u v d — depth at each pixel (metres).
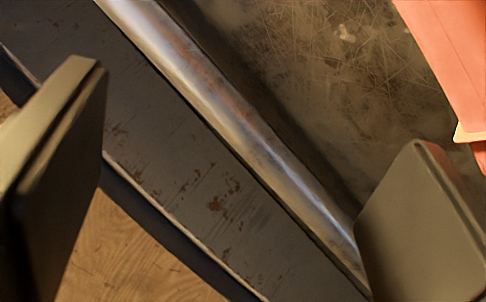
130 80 0.284
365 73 0.177
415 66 0.156
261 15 0.189
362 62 0.173
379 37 0.156
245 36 0.209
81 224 0.069
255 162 0.231
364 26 0.157
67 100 0.051
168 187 0.293
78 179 0.060
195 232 0.301
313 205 0.242
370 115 0.196
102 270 0.263
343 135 0.223
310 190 0.240
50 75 0.250
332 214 0.248
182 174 0.300
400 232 0.072
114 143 0.272
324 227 0.250
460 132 0.132
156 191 0.287
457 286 0.053
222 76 0.215
